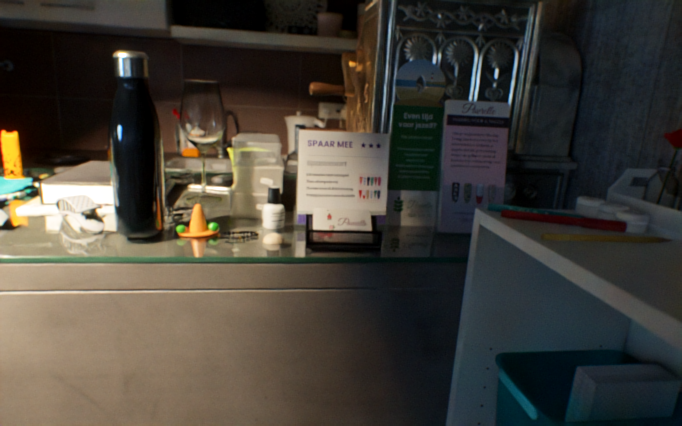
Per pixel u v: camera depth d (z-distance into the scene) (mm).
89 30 2082
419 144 758
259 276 601
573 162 809
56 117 2250
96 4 1842
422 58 754
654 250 464
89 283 572
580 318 659
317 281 614
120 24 1873
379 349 656
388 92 762
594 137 781
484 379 663
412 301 643
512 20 760
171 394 628
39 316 574
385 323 646
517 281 628
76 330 585
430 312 651
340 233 639
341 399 669
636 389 546
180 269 583
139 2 1861
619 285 364
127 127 592
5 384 591
